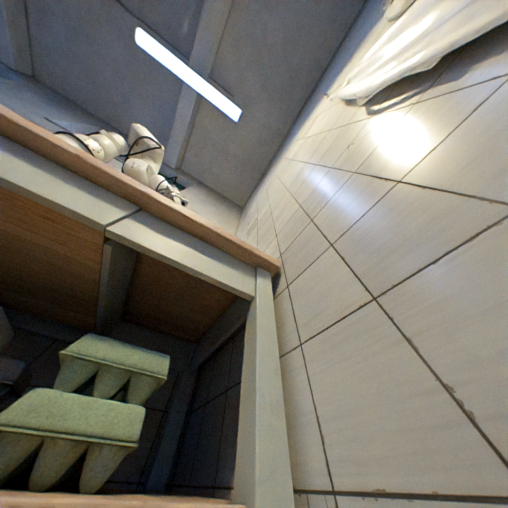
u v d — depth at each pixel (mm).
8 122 303
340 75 1032
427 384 143
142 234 331
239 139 2304
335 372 215
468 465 111
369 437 159
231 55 1863
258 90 2016
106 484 424
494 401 114
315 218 453
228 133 2270
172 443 489
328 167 537
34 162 307
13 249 340
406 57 356
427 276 178
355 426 172
